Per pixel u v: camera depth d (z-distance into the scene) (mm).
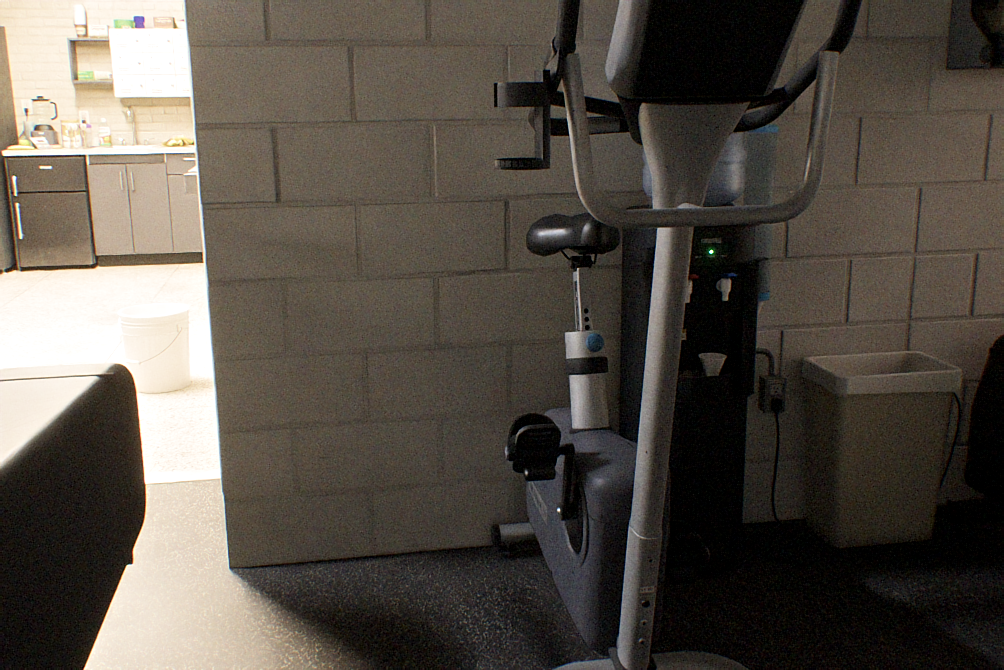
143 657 2458
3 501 352
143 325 4556
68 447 442
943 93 2970
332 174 2718
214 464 3734
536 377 2944
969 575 2823
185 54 8137
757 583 2787
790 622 2582
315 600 2721
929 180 3022
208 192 2672
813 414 3031
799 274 3017
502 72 2736
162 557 2988
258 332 2775
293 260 2749
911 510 2999
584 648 2471
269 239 2726
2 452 390
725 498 2782
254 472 2859
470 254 2830
